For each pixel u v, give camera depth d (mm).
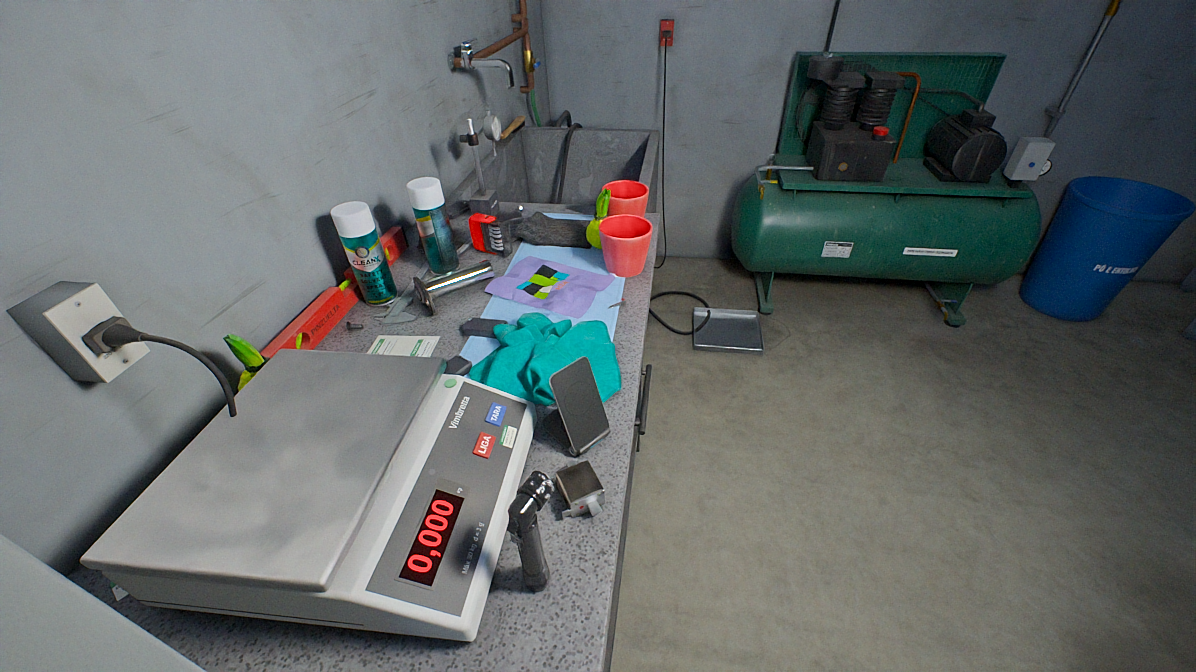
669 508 1566
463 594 475
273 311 810
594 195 1998
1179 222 1935
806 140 2203
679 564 1426
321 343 856
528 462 653
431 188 915
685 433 1802
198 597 473
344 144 951
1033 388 1945
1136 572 1384
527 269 1023
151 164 606
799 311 2370
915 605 1327
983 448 1725
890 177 2001
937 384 1972
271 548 446
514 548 561
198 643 490
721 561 1431
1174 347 2118
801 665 1224
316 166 882
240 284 744
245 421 566
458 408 621
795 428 1810
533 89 1949
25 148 489
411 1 1144
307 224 871
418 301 951
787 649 1252
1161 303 2366
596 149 1881
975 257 2000
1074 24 1926
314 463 518
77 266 538
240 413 576
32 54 489
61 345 505
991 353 2110
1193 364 2034
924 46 2036
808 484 1625
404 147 1159
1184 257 2415
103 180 557
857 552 1444
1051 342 2159
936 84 2040
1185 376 1981
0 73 467
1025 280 2390
